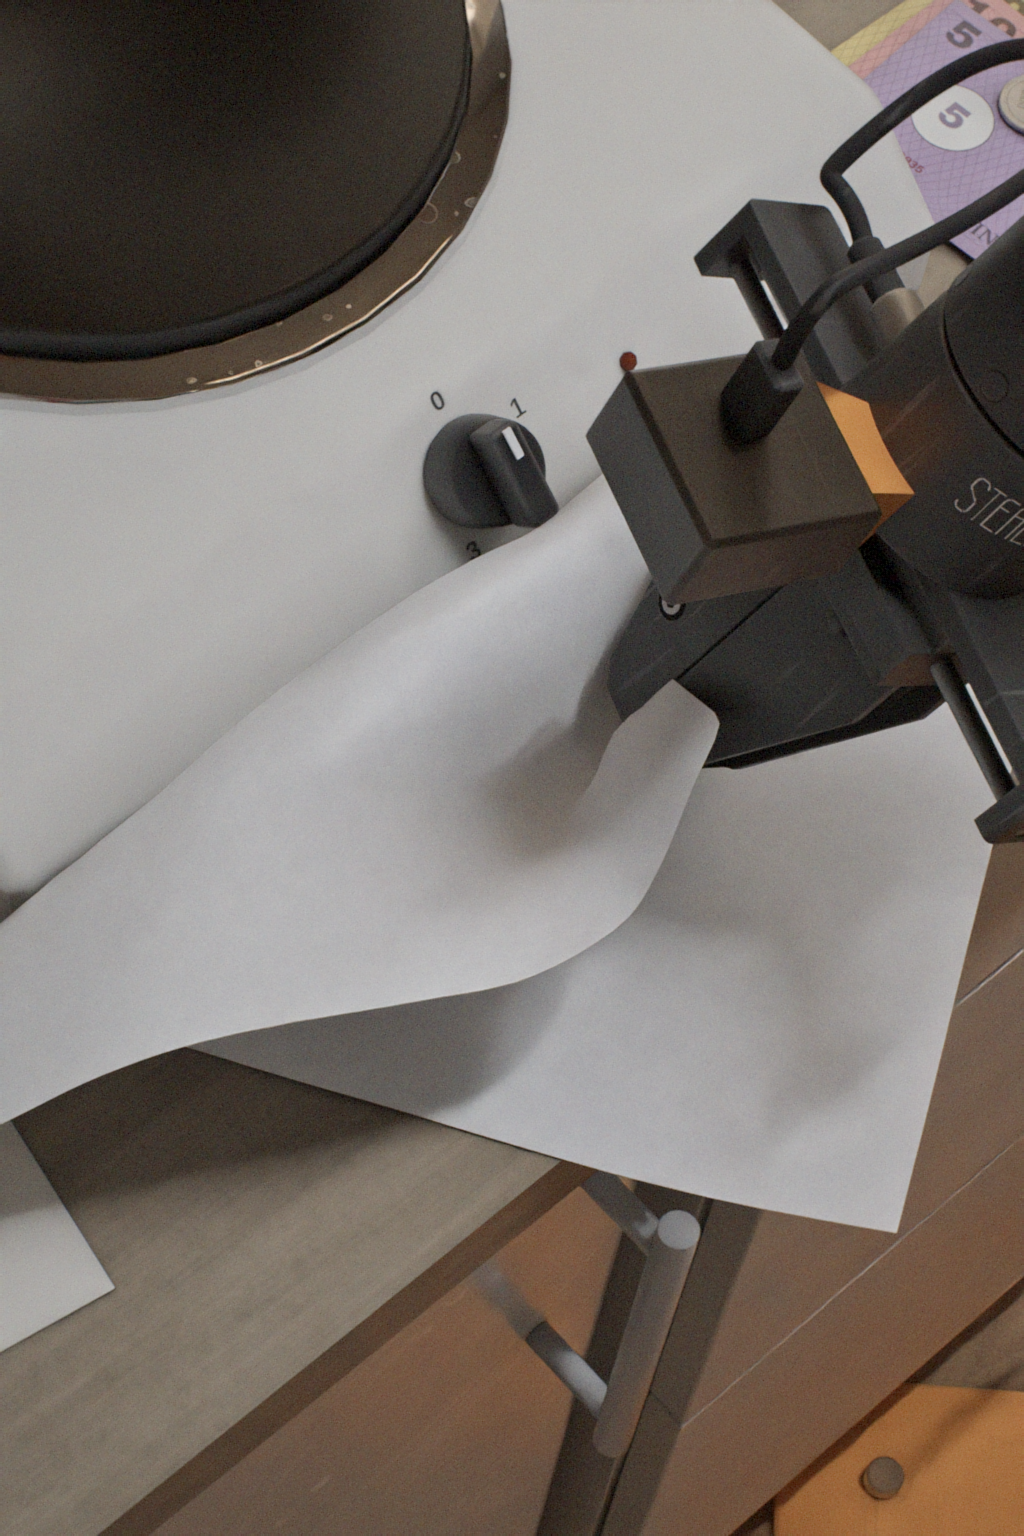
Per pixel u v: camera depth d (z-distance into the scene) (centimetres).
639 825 78.3
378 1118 82.5
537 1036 83.5
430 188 86.1
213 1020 75.0
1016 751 72.5
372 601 83.8
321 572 83.1
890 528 73.0
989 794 87.5
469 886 78.5
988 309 70.6
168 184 84.5
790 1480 159.6
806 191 88.7
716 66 89.4
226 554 81.8
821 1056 83.9
